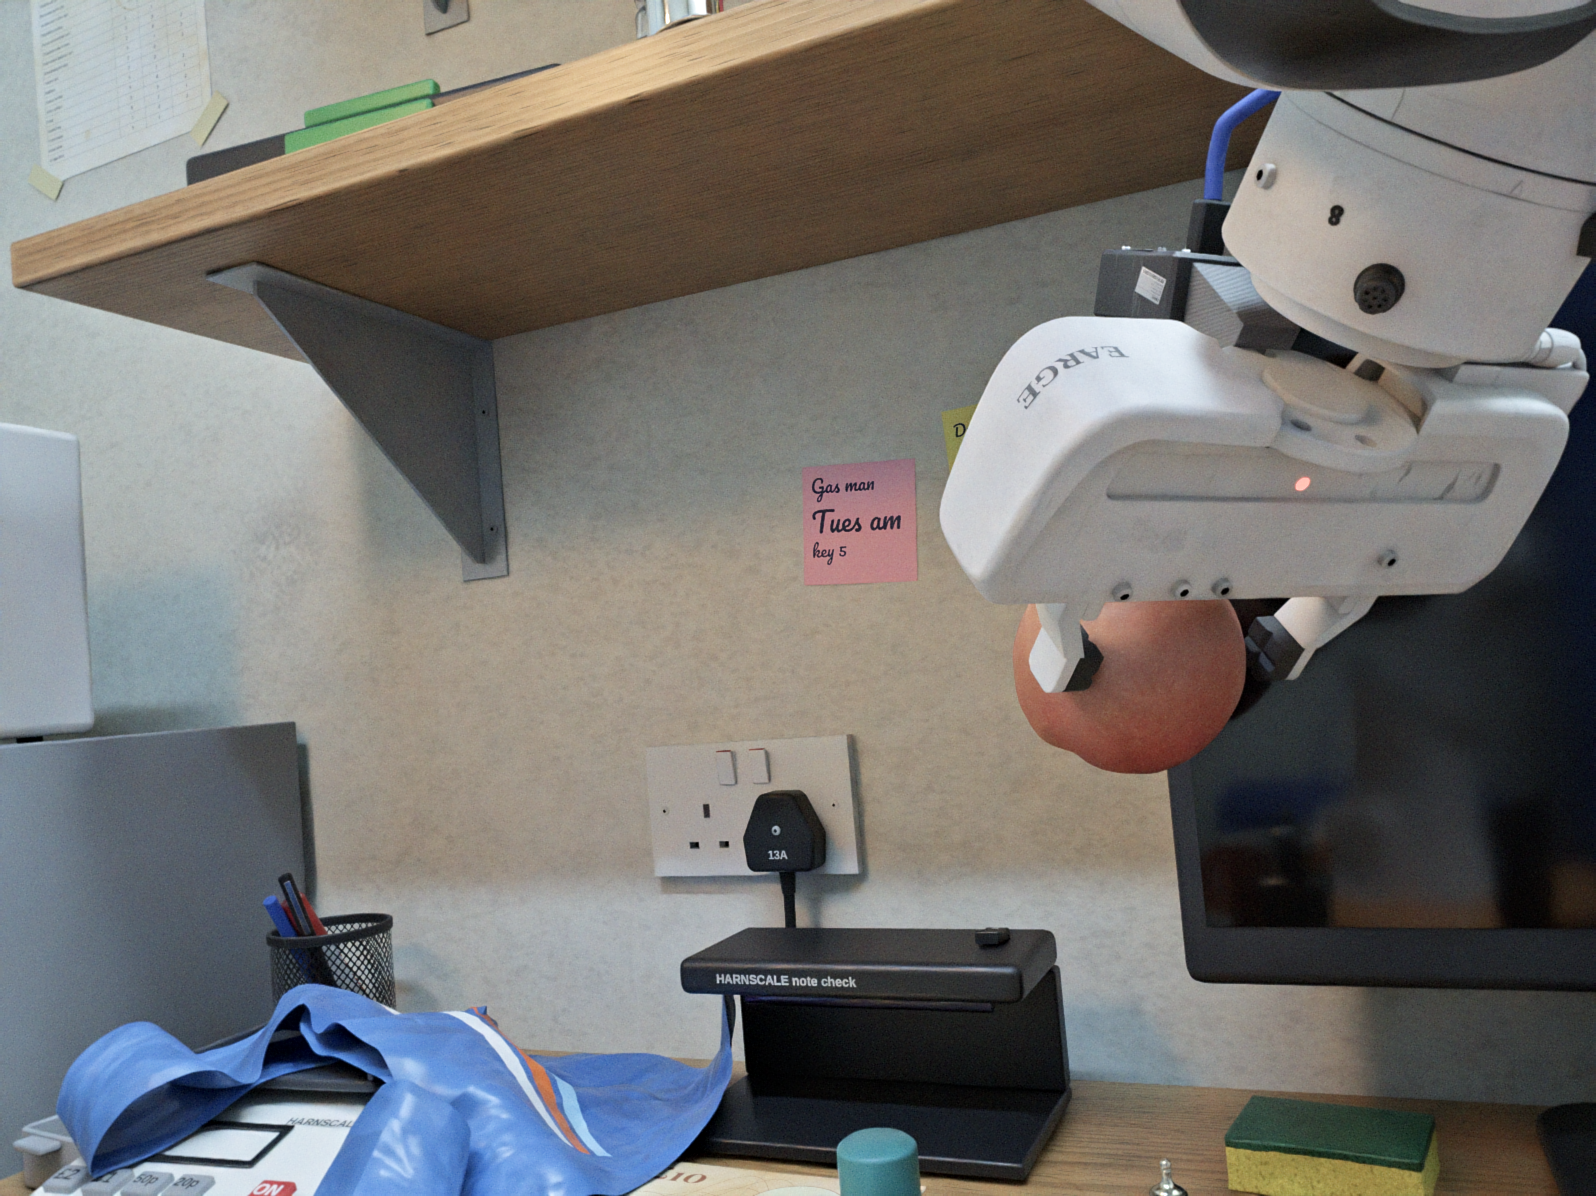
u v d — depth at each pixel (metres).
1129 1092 0.674
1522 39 0.237
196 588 1.010
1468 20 0.229
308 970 0.836
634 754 0.840
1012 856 0.734
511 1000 0.878
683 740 0.825
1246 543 0.370
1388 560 0.392
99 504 1.059
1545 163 0.278
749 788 0.794
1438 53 0.237
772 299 0.802
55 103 1.086
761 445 0.804
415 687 0.917
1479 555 0.409
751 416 0.807
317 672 0.956
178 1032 0.830
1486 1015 0.633
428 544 0.914
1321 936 0.542
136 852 0.814
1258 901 0.552
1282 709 0.549
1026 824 0.730
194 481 1.013
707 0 0.588
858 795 0.774
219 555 1.000
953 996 0.603
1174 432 0.319
